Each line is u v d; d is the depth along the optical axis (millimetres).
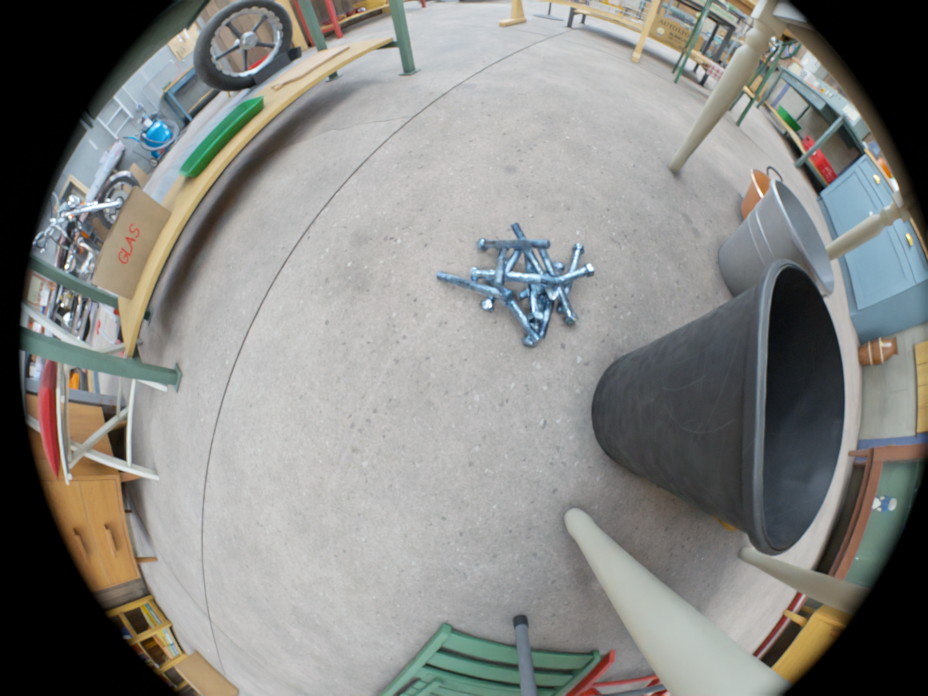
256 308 470
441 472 406
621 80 697
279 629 286
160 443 389
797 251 221
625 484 394
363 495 395
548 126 573
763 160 657
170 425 405
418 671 260
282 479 396
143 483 340
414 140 561
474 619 337
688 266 480
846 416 355
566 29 943
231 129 349
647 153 562
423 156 545
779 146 797
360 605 337
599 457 406
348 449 412
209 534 343
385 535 379
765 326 101
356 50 467
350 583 351
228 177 600
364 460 409
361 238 496
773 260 294
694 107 701
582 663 267
